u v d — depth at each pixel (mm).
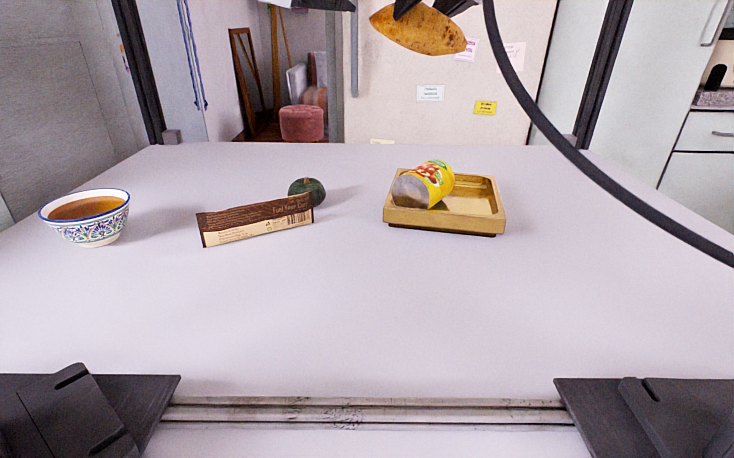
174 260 567
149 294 497
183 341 426
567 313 474
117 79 1738
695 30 1121
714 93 1210
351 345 423
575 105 1231
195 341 426
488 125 1174
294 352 413
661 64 1168
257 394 367
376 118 1170
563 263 572
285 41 4148
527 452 321
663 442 292
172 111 2467
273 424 332
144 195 771
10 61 1221
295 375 387
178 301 485
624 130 1267
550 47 1149
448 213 619
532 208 738
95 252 583
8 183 1222
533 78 1106
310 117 3156
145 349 415
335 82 1739
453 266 561
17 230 640
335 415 326
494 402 339
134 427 308
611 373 394
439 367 398
